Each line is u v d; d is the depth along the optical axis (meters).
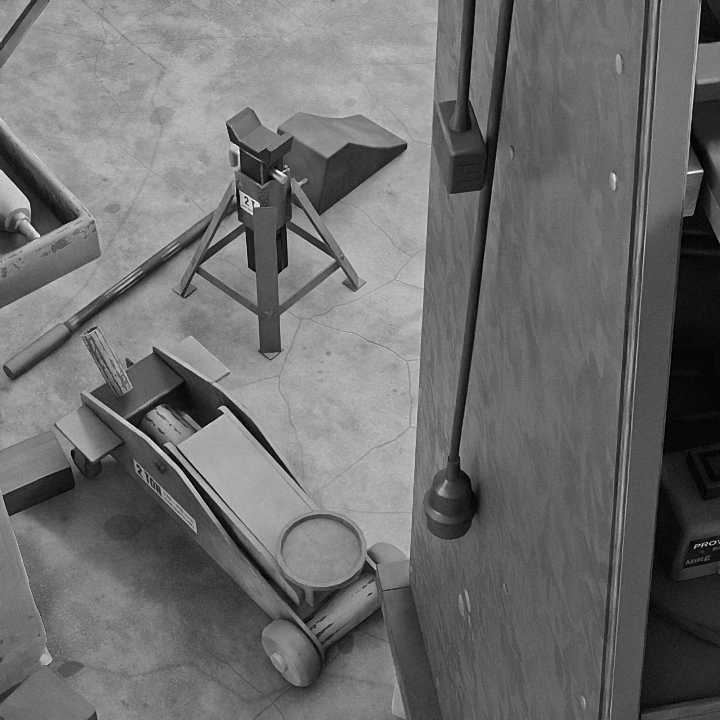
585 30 0.702
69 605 1.773
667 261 0.683
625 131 0.664
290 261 2.128
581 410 0.803
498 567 1.100
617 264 0.704
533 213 0.846
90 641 1.743
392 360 2.013
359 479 1.889
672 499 0.900
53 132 2.299
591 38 0.694
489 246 0.980
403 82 2.375
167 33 2.452
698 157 0.684
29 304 2.075
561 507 0.877
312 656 1.658
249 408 1.961
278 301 1.986
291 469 1.763
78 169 2.247
